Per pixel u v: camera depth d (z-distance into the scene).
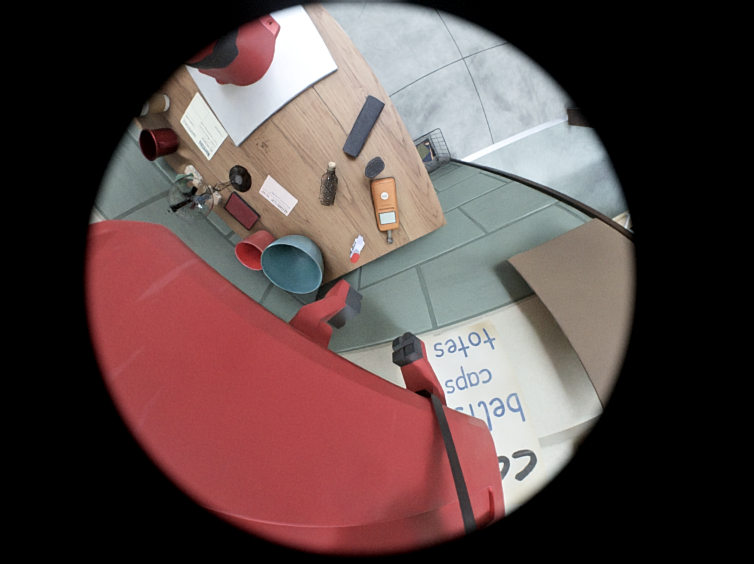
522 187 0.411
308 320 0.053
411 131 0.863
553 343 0.175
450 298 0.352
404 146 0.316
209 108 0.242
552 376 0.152
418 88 0.683
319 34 0.165
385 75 0.652
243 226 0.464
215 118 0.261
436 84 0.651
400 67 0.612
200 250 0.378
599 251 0.148
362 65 0.210
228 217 0.454
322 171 0.366
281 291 0.592
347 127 0.297
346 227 0.468
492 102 0.650
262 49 0.157
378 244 0.499
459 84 0.625
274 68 0.201
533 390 0.159
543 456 0.099
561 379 0.141
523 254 0.248
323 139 0.316
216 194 0.389
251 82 0.212
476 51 0.464
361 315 0.489
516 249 0.314
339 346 0.455
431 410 0.053
